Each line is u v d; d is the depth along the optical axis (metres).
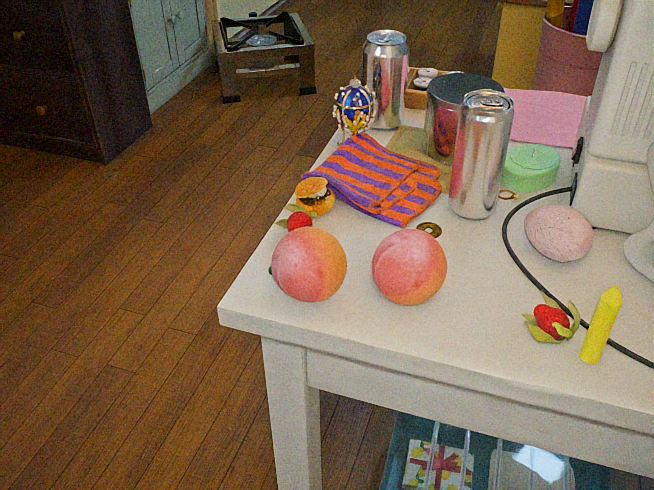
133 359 1.528
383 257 0.589
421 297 0.591
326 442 1.341
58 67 2.033
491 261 0.674
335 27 3.332
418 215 0.741
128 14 2.182
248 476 1.279
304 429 0.761
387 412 1.400
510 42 2.267
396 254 0.581
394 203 0.744
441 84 0.819
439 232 0.713
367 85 0.827
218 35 2.642
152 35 2.460
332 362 0.673
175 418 1.392
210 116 2.535
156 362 1.520
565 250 0.637
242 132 2.426
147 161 2.263
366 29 3.304
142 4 2.356
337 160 0.801
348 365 0.667
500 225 0.725
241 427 1.372
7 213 2.017
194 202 2.055
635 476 1.267
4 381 1.475
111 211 2.020
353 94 0.808
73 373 1.494
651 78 0.604
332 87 2.740
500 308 0.618
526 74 2.318
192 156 2.287
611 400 0.529
